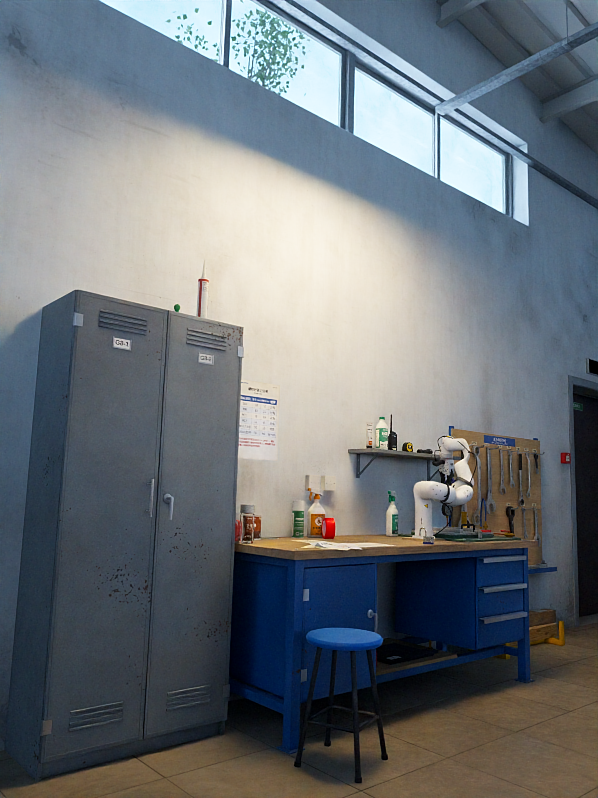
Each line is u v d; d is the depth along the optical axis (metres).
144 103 3.278
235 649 3.105
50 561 2.465
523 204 5.689
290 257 3.822
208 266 3.444
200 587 2.812
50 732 2.361
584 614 6.055
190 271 3.369
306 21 4.053
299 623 2.761
